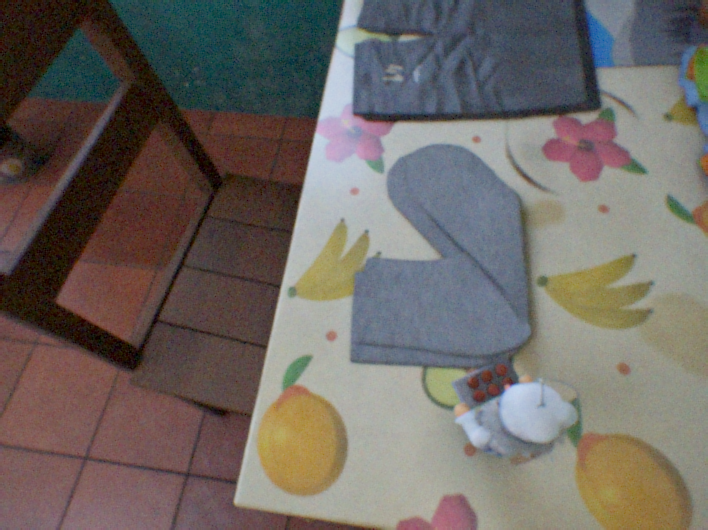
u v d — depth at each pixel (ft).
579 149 1.533
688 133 1.533
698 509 1.062
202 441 3.569
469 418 0.936
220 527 3.301
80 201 1.905
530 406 0.768
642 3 1.813
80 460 3.566
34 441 3.653
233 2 3.923
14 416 3.751
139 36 4.384
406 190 1.495
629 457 1.117
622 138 1.541
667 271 1.322
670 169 1.475
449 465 1.132
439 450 1.149
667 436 1.132
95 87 5.080
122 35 1.947
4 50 1.540
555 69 1.674
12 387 3.860
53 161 4.942
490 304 1.281
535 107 1.606
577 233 1.394
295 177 4.651
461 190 1.473
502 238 1.356
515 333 1.229
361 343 1.272
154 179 4.751
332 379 1.244
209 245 2.617
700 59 1.595
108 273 4.288
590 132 1.561
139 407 3.717
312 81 4.544
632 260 1.344
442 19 1.841
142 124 2.169
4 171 4.637
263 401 1.229
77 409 3.743
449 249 1.384
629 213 1.413
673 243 1.360
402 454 1.150
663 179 1.460
